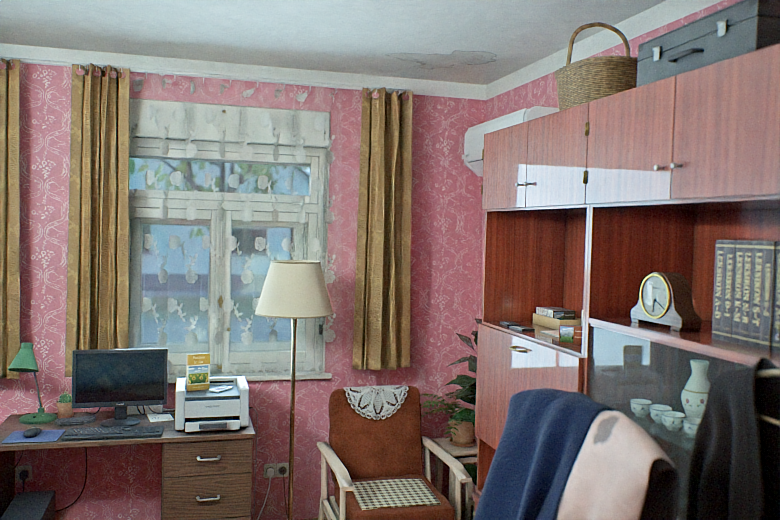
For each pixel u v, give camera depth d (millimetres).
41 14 3118
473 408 4432
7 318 3539
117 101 3710
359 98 4156
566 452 1843
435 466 4238
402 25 3138
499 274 3284
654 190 2048
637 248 2449
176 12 3035
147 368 3571
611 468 1701
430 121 4277
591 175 2372
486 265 3265
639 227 2448
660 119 2027
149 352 3570
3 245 3538
